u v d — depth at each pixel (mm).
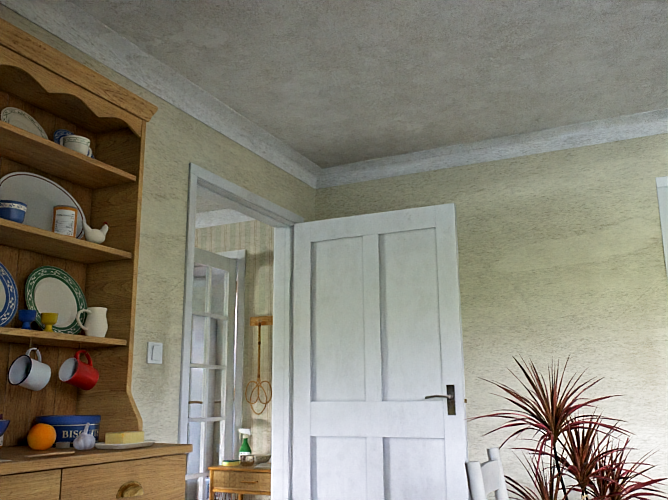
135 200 2350
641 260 3284
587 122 3433
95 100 2210
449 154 3803
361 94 3103
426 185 3866
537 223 3543
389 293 3568
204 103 3136
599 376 3268
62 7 2378
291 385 3745
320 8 2417
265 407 4567
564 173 3531
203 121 3176
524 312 3484
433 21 2507
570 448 1820
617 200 3387
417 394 3397
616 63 2834
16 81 2081
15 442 2059
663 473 3070
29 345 2141
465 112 3308
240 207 3522
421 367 3416
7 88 2127
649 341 3200
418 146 3750
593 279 3366
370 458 3423
